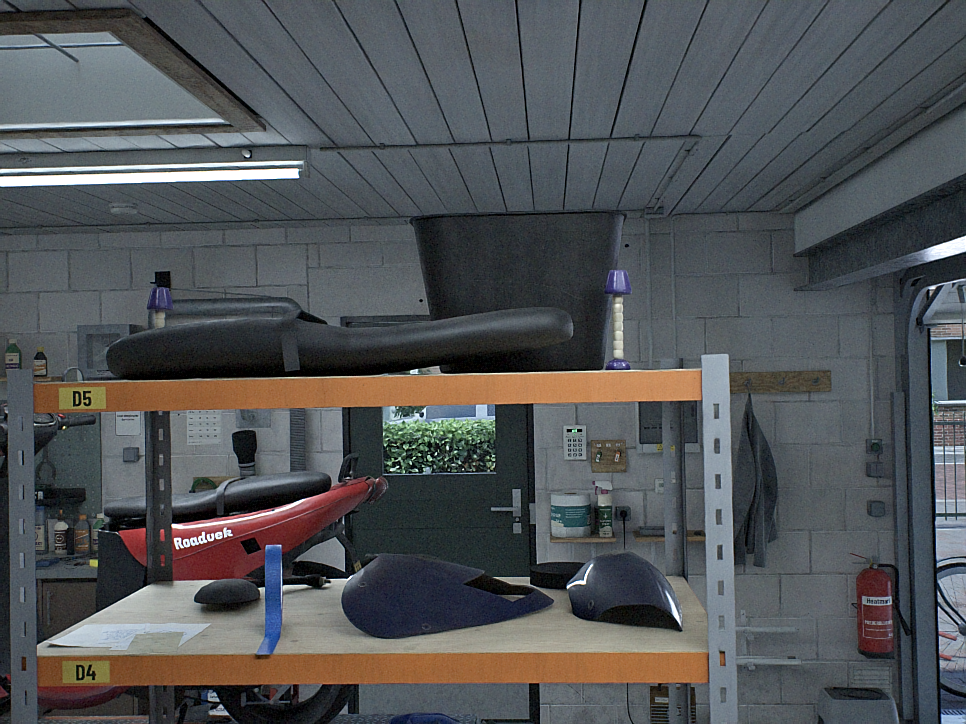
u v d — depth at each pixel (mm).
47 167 3589
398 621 1706
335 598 1983
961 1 2279
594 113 3186
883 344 5365
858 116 3308
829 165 4117
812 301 5387
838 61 2703
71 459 5585
